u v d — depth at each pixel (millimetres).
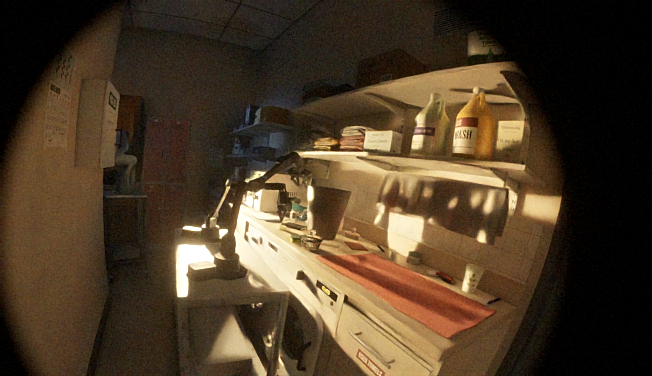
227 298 1038
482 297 901
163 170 3154
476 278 907
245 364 1359
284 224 1702
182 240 1625
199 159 3601
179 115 3303
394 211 1145
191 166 3582
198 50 3119
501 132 671
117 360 1426
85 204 1346
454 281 1000
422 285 962
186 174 3295
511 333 846
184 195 3362
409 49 1277
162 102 3154
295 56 2557
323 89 1610
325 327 1101
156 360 1514
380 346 781
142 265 2878
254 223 1755
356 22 1662
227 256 1202
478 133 751
